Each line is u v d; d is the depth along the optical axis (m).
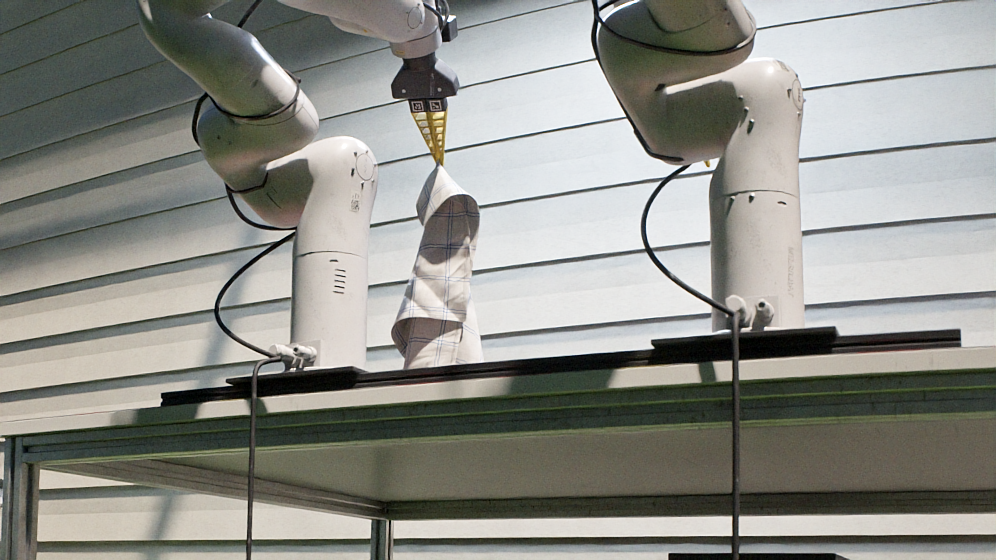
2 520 1.607
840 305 2.100
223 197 2.975
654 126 1.165
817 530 2.107
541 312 2.454
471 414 1.225
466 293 1.739
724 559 1.415
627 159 2.354
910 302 2.024
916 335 0.979
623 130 2.363
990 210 1.933
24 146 3.429
